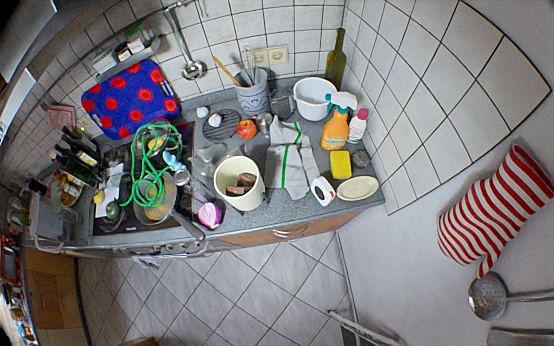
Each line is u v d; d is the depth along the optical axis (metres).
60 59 0.281
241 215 0.584
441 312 0.321
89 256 1.052
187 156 0.684
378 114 0.539
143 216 0.573
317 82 0.684
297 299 1.215
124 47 0.365
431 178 0.365
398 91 0.411
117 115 0.654
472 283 0.230
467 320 0.225
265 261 1.329
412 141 0.410
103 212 0.598
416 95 0.351
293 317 1.161
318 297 1.215
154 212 0.595
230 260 1.334
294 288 1.248
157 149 0.581
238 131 0.660
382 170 0.589
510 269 0.150
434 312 0.349
